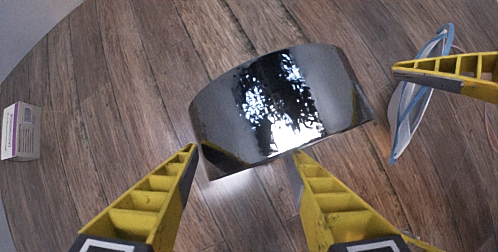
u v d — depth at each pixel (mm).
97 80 352
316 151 298
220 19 342
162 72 339
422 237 262
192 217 301
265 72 105
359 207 84
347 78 115
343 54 126
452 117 282
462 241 250
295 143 99
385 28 313
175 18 353
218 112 114
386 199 278
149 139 324
